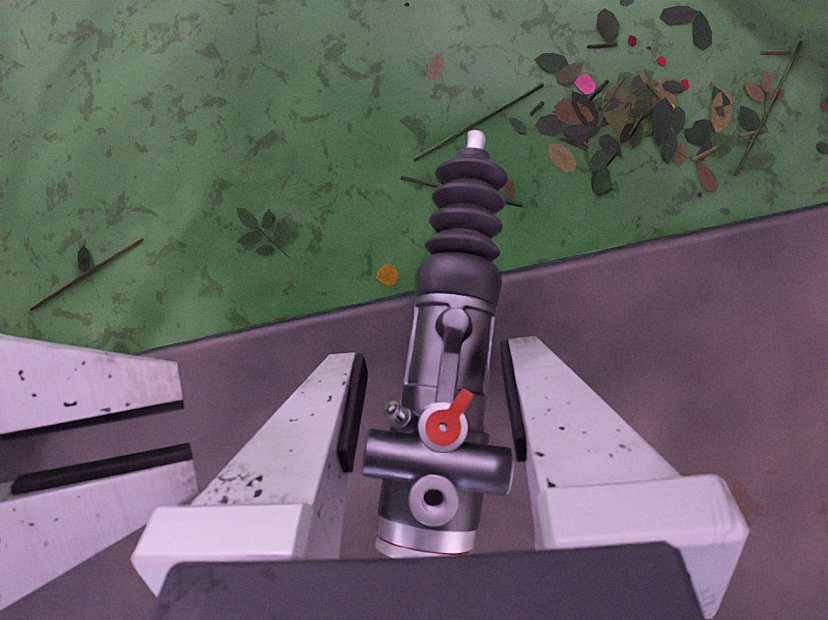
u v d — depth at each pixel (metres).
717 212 0.799
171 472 0.100
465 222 0.135
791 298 0.187
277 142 0.792
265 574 0.065
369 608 0.060
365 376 0.133
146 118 0.788
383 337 0.187
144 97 0.786
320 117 0.789
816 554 0.193
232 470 0.099
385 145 0.792
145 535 0.084
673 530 0.072
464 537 0.121
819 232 0.185
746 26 0.781
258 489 0.094
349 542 0.192
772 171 0.795
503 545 0.192
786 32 0.782
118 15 0.778
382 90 0.787
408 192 0.797
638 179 0.796
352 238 0.801
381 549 0.123
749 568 0.193
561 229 0.801
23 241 0.799
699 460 0.190
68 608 0.193
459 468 0.113
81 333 0.808
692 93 0.788
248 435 0.189
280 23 0.780
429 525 0.111
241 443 0.189
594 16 0.781
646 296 0.186
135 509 0.097
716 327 0.187
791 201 0.798
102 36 0.780
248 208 0.797
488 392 0.188
